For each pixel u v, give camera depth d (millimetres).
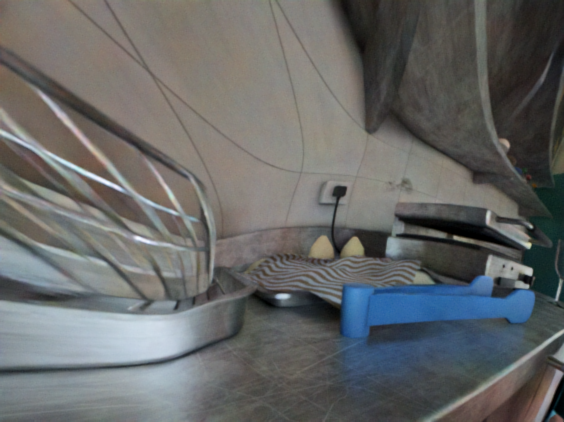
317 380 125
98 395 77
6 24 276
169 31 311
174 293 151
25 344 82
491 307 255
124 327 88
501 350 207
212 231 139
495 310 262
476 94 441
